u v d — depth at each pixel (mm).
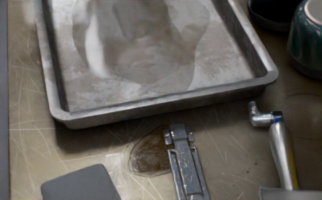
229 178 620
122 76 731
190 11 824
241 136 661
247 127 671
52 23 810
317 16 689
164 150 648
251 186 612
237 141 656
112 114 650
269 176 620
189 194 597
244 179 618
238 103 698
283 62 749
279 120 660
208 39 779
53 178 625
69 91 714
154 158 641
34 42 789
